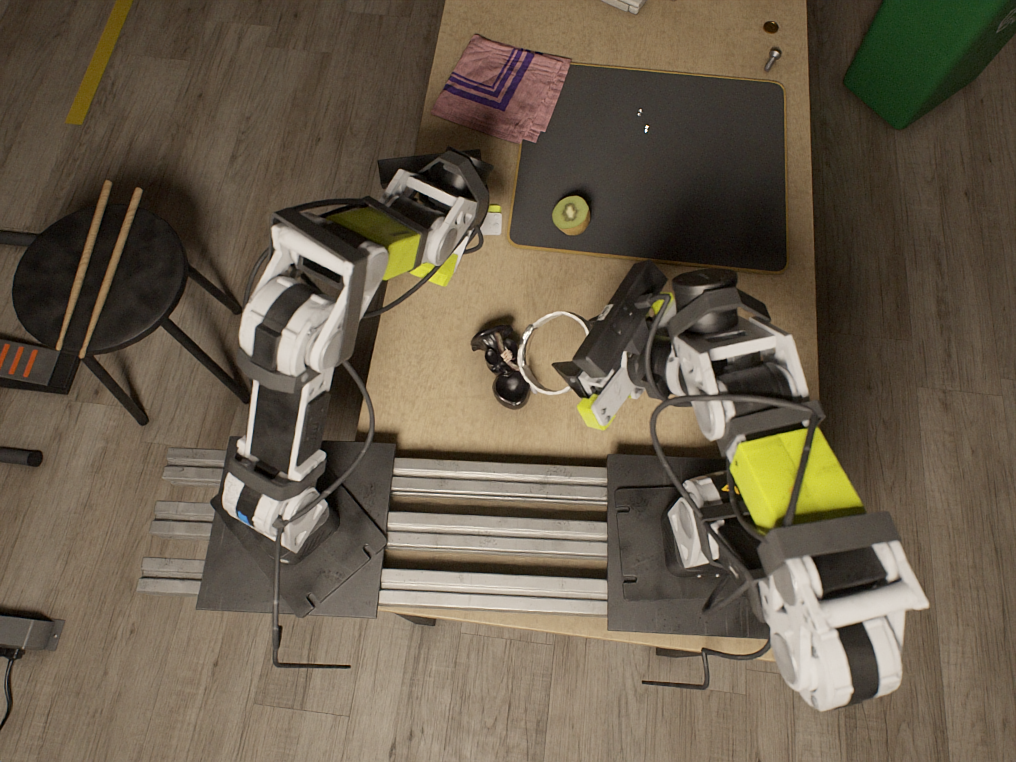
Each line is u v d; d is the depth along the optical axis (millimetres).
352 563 839
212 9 2217
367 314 761
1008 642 1557
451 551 884
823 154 2019
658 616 826
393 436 952
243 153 2024
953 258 1898
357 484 882
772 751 1482
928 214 1947
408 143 2035
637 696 1519
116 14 2209
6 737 1495
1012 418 1739
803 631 512
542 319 815
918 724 1500
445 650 1552
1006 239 1918
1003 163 2006
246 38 2175
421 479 890
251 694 1522
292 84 2112
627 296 690
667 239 1056
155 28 2190
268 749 1485
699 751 1482
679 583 830
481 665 1542
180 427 1734
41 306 1359
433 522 871
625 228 1063
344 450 897
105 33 2182
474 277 1038
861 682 518
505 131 1127
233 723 1502
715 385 591
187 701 1518
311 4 2225
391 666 1541
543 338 1003
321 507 791
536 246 1053
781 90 1155
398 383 979
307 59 2146
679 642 860
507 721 1503
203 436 1726
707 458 893
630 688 1525
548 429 956
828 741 1489
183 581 847
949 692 1522
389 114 2072
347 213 688
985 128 2049
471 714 1507
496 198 1087
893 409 1748
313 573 835
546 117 1134
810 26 2188
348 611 828
